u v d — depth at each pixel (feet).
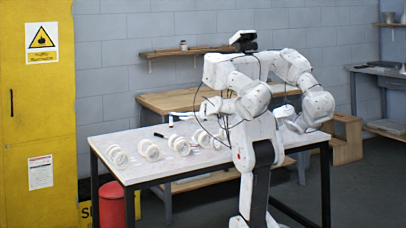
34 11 8.903
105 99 11.260
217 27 12.969
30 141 8.832
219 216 10.377
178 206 10.972
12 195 8.646
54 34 9.084
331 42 15.243
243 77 6.107
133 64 11.644
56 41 9.101
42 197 8.925
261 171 6.723
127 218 6.289
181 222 10.143
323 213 8.138
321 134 8.158
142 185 6.402
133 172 6.527
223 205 10.949
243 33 7.084
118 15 11.459
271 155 6.685
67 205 9.167
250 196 6.757
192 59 12.531
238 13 13.352
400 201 10.764
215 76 6.295
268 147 6.709
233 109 6.381
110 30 11.347
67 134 9.189
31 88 8.855
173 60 12.230
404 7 15.034
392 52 15.997
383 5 16.283
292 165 13.072
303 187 11.887
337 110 15.319
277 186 12.004
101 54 11.222
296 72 6.873
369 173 12.702
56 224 9.049
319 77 14.938
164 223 10.120
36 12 8.921
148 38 11.866
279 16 14.140
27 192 8.786
